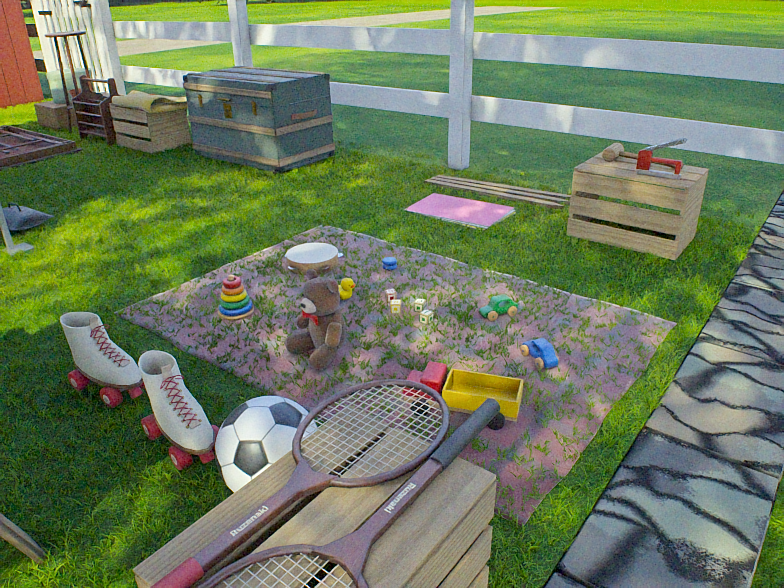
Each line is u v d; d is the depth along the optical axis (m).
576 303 2.010
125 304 2.074
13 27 5.556
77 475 1.336
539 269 2.255
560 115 3.035
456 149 3.380
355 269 2.282
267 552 0.794
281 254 2.419
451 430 1.439
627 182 2.295
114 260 2.391
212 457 1.353
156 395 1.360
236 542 0.807
